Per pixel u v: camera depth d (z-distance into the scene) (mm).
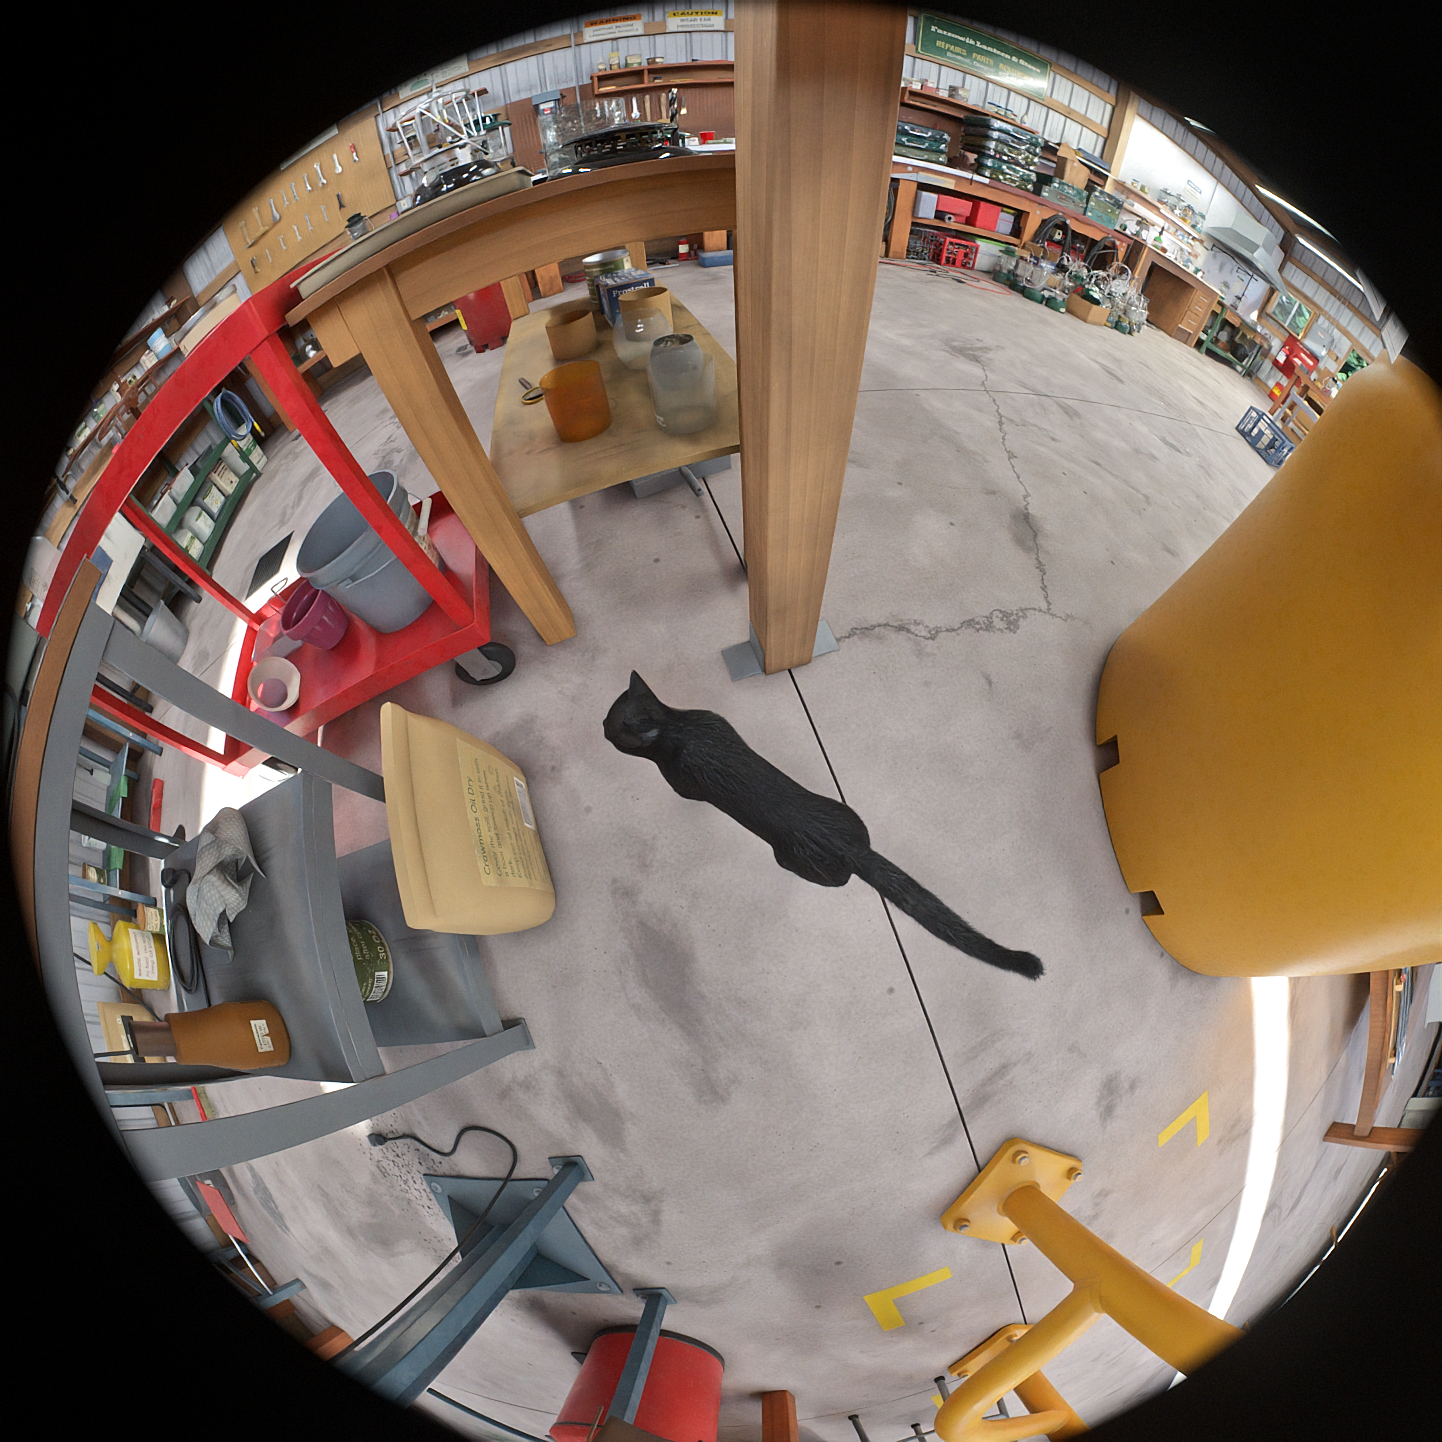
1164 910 650
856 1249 515
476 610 668
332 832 406
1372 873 215
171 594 874
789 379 332
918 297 1672
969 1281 455
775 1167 590
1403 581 132
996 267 1983
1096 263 2021
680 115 890
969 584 961
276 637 726
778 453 414
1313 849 318
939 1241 511
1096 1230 465
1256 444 1536
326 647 697
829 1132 615
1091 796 807
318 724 650
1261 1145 442
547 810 792
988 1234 486
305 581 626
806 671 882
